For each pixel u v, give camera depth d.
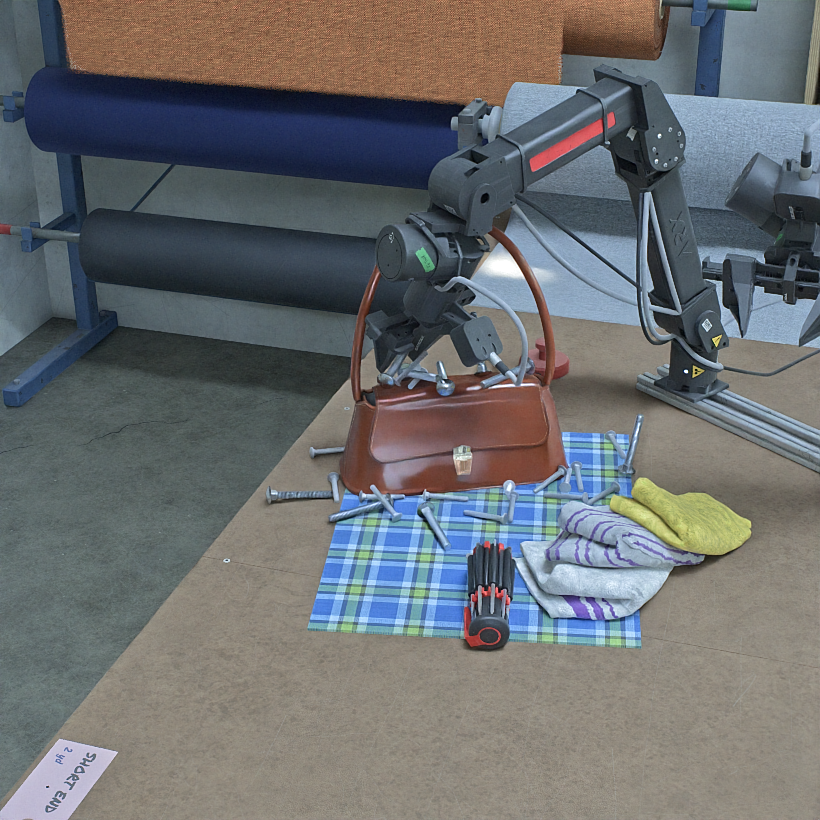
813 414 1.918
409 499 1.730
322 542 1.654
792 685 1.422
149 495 3.507
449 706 1.398
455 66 3.205
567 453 1.824
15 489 3.537
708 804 1.278
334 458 1.824
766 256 1.421
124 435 3.774
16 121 4.113
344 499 1.731
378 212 3.947
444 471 1.736
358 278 3.546
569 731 1.365
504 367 1.639
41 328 4.367
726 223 2.430
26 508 3.459
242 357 4.180
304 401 3.935
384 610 1.532
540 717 1.383
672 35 3.497
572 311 2.216
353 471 1.741
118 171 4.144
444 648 1.479
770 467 1.796
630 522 1.575
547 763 1.326
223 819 1.266
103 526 3.386
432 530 1.669
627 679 1.432
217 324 4.269
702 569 1.601
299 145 3.421
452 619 1.517
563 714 1.386
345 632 1.504
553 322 2.182
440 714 1.388
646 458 1.818
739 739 1.353
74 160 4.004
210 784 1.305
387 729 1.369
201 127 3.483
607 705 1.398
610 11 3.051
